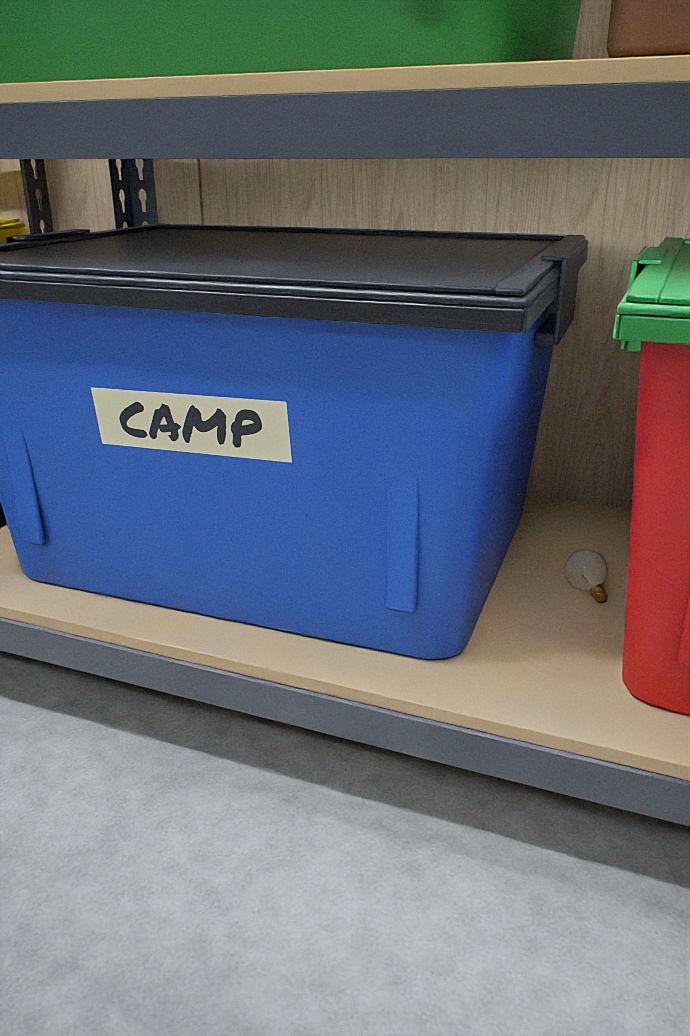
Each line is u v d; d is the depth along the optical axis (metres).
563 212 0.873
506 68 0.425
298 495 0.622
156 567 0.710
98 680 0.839
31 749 0.741
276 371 0.579
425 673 0.639
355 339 0.547
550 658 0.658
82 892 0.597
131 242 0.809
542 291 0.541
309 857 0.626
